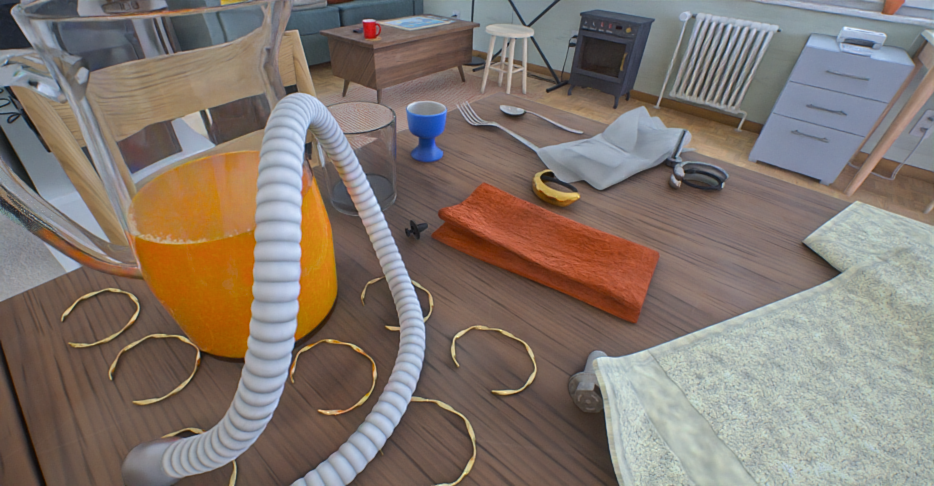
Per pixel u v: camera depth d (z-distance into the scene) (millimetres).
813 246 378
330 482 194
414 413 242
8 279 610
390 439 229
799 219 429
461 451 225
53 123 450
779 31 2225
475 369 268
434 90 2924
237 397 156
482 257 352
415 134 473
